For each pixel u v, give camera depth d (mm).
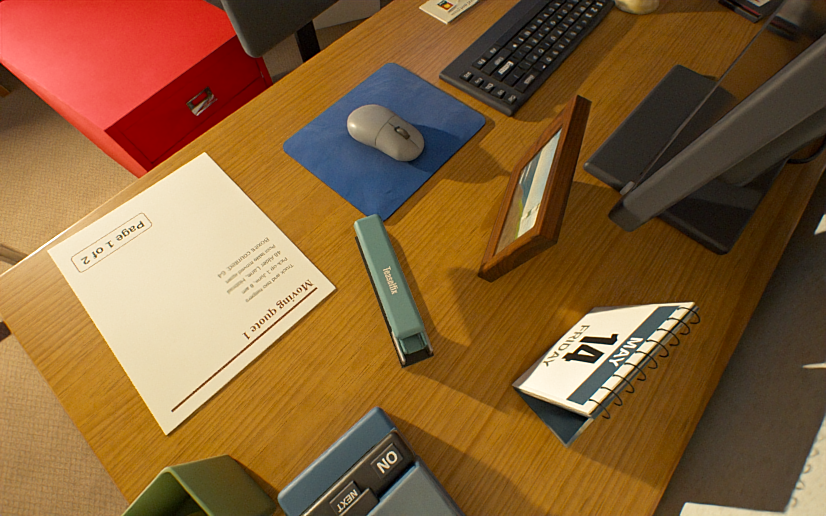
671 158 274
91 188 1368
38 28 892
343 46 588
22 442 1010
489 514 324
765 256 426
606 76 554
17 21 904
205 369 377
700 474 339
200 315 401
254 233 444
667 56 571
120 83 808
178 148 914
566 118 352
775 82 196
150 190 472
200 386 370
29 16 912
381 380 372
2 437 1016
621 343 302
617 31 597
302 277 419
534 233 299
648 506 325
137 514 261
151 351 385
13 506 947
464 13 621
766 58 258
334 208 459
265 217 453
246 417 359
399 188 466
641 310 328
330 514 261
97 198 1348
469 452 344
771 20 414
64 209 1330
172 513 316
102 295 412
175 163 492
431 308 403
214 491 272
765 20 605
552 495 329
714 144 236
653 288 411
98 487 963
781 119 203
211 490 270
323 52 583
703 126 263
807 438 276
